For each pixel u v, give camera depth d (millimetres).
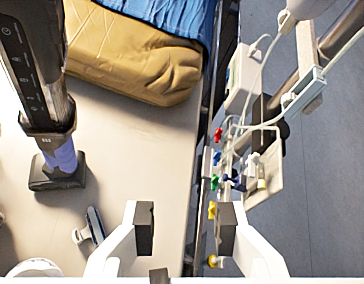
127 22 525
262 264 107
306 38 305
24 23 181
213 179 455
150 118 549
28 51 208
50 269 329
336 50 283
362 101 2070
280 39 2061
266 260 109
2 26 187
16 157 448
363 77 2190
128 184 485
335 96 1999
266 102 394
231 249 132
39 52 204
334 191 1658
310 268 1417
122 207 467
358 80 2155
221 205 136
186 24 561
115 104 538
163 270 96
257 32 2012
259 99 402
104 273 103
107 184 475
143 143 524
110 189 473
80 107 514
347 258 1506
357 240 1571
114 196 470
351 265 1496
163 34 541
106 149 498
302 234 1479
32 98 255
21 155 451
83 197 455
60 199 443
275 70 1913
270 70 1898
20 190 431
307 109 276
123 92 522
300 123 1790
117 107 537
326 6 229
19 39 198
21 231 411
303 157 1688
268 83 1843
